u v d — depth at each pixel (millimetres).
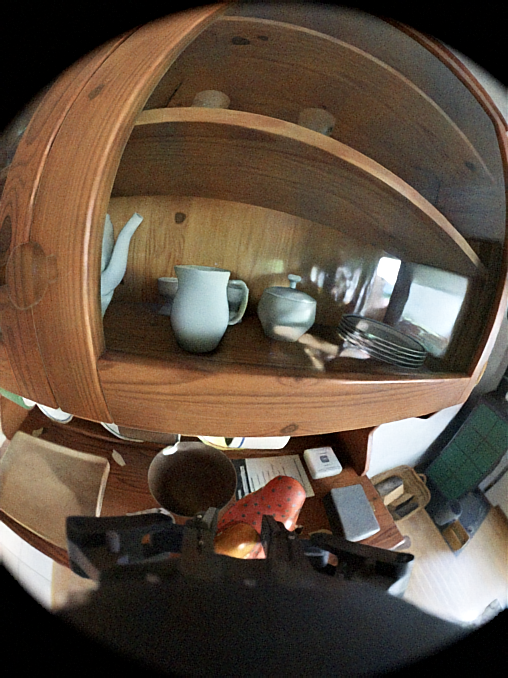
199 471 426
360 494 395
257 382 124
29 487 132
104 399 105
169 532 60
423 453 1348
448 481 1004
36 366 77
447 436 1425
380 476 1105
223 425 134
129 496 301
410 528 855
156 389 110
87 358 89
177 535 61
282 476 140
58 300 69
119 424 115
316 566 59
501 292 170
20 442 199
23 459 172
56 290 67
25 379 75
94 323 89
